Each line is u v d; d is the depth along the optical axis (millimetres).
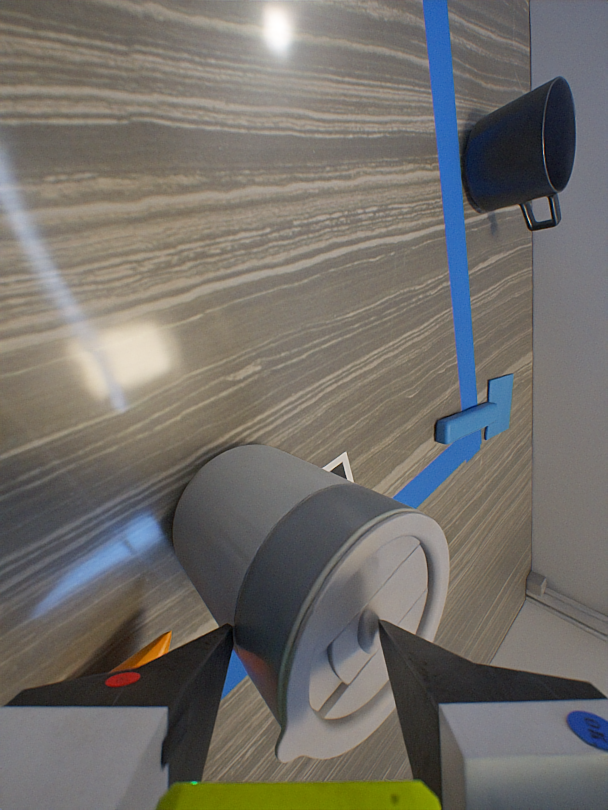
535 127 259
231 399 201
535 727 59
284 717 95
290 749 97
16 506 144
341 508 120
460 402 377
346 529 110
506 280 404
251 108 182
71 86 135
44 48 128
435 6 259
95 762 55
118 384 162
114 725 62
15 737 59
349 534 107
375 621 123
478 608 510
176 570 195
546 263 433
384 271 267
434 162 286
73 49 133
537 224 331
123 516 172
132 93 148
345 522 113
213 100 169
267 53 183
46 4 127
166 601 194
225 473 167
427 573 144
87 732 60
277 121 192
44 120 131
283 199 202
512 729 59
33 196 133
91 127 141
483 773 54
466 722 61
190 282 176
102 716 64
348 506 121
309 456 247
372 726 125
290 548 112
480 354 390
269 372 214
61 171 137
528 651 589
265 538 122
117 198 151
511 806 54
